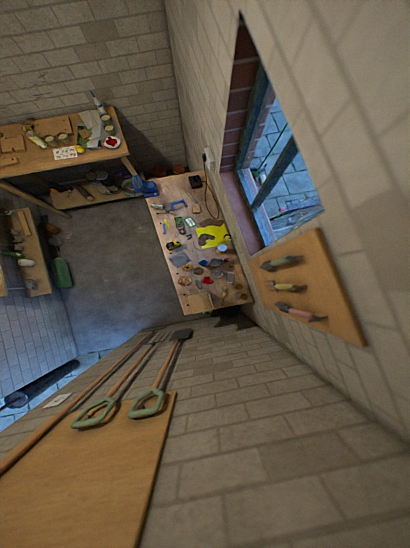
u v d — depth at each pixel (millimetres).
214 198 1266
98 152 1319
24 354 1494
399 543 237
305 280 484
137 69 1172
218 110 709
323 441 391
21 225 1723
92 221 2159
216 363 862
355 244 316
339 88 256
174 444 457
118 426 545
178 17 795
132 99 1343
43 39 966
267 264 666
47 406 757
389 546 237
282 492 316
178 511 318
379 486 298
